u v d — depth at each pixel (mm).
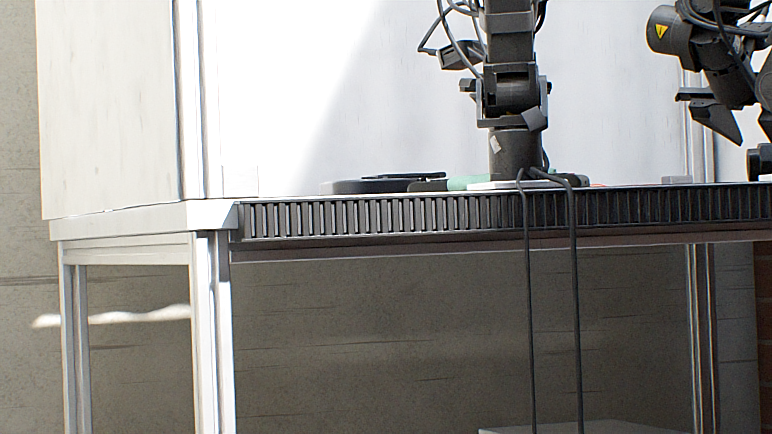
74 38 2653
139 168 2226
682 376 3469
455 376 3341
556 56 3260
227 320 2074
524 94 2219
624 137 3282
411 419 3315
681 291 3472
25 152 3131
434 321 3332
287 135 3103
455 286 3345
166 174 2127
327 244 2119
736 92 2454
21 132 3129
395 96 3164
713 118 2513
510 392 3370
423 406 3322
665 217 2193
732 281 3503
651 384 3450
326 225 2069
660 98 3312
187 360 3202
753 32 2346
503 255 3372
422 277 3327
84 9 2568
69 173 2704
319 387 3268
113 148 2400
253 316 3237
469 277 3353
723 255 3499
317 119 3122
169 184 2116
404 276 3317
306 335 3263
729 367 3497
